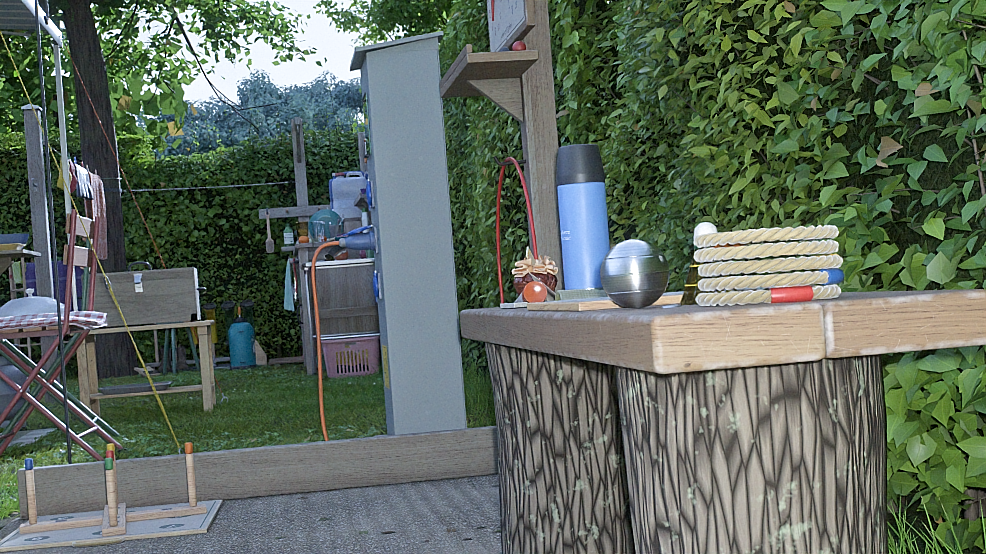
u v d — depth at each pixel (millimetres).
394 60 3888
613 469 2133
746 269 1296
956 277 2213
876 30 2262
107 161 11005
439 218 3901
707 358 1187
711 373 1318
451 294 3903
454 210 7388
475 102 6426
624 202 4466
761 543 1308
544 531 2145
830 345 1221
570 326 1517
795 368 1299
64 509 3381
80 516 3278
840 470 1321
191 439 5122
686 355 1185
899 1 2210
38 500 3372
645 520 1386
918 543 2318
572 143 4716
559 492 2142
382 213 3877
